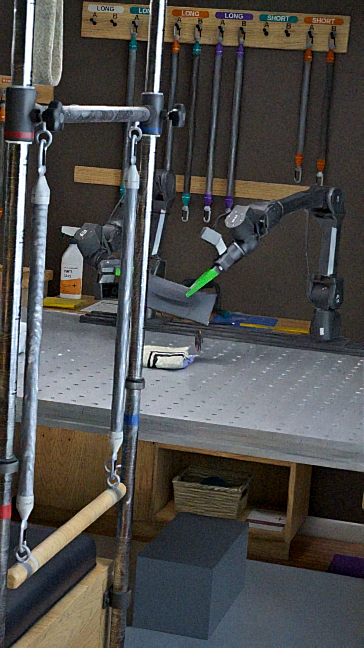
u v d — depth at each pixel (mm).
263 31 4630
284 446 2816
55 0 2664
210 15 4712
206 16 4716
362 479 4834
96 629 2807
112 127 4898
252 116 4747
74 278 4868
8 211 2042
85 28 4847
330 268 3704
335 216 3645
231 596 3568
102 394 3031
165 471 4780
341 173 4689
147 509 4680
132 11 4789
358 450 2762
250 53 4715
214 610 3382
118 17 4807
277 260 4800
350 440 2780
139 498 4682
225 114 4773
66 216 5001
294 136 4715
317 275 3744
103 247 3621
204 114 4794
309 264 4769
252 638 3380
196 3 4742
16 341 2081
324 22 4605
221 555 3412
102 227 3619
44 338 3630
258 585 3744
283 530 4646
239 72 4678
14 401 2100
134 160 2581
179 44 4781
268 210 3424
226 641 3350
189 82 4792
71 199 4985
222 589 3446
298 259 4778
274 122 4728
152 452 4642
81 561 2729
